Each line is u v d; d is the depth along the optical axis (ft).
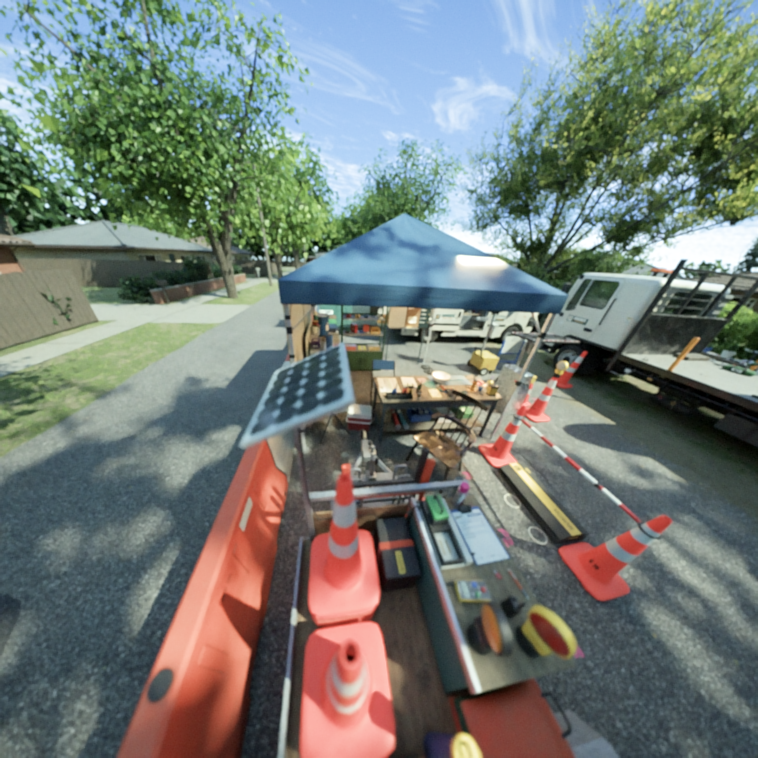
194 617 3.391
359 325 28.530
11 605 4.992
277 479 7.502
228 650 3.975
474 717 2.893
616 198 25.900
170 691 2.771
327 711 2.893
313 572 4.144
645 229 24.950
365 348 16.682
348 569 3.638
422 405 9.725
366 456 7.979
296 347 8.781
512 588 3.674
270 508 6.617
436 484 4.862
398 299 6.708
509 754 2.602
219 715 3.477
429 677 3.657
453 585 3.624
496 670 2.886
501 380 13.116
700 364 13.788
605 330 15.542
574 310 17.588
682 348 14.989
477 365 17.894
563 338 12.496
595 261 25.480
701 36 18.251
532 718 2.833
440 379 10.483
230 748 3.401
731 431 10.466
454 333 23.702
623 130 24.106
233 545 4.528
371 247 7.666
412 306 6.883
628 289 14.249
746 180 19.746
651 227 25.254
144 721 2.561
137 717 2.580
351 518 3.052
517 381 9.302
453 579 3.752
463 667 2.918
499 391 13.302
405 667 3.743
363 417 10.678
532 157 32.052
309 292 6.289
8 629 4.659
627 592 5.812
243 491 5.300
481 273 7.536
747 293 13.285
